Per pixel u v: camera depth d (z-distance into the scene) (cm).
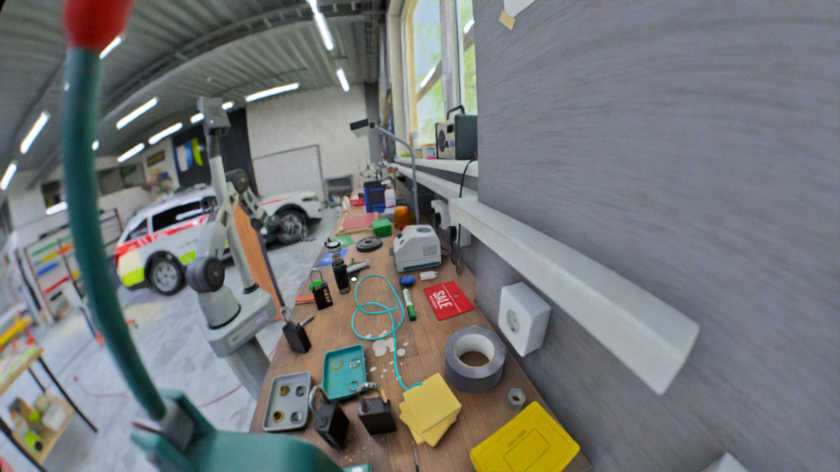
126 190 271.6
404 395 32.2
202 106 42.0
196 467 5.3
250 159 516.2
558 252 23.8
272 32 194.9
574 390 24.6
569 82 19.6
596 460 18.8
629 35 11.1
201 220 231.5
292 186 629.0
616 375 18.0
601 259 20.1
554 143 24.3
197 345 129.6
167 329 133.4
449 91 100.5
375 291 65.4
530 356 35.4
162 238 177.3
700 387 8.5
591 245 21.3
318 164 638.7
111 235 210.3
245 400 99.8
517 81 28.1
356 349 43.4
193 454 6.0
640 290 15.3
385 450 25.5
